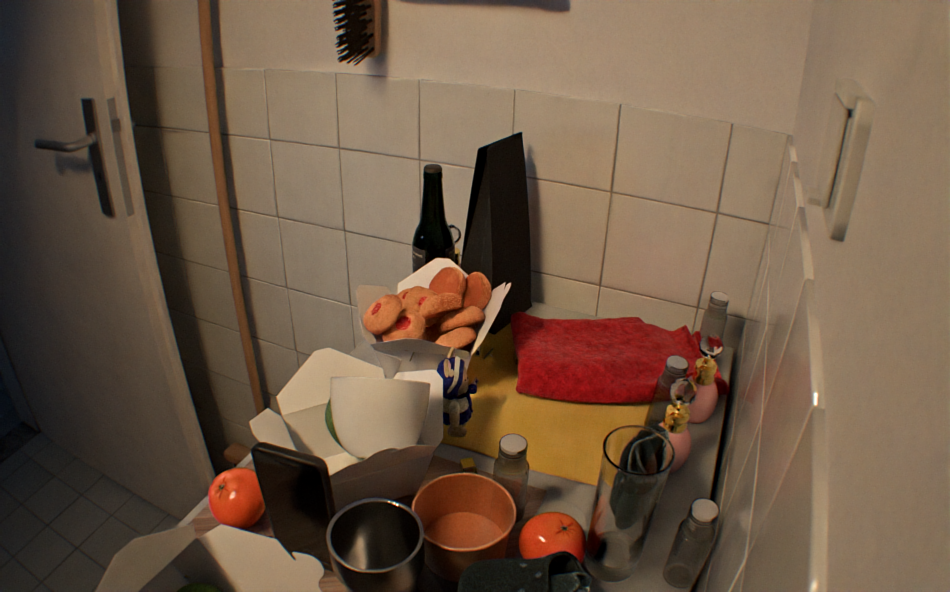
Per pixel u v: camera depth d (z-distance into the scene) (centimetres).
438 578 57.2
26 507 159.6
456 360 70.9
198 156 119.9
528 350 81.9
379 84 97.4
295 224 117.6
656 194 88.5
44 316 145.4
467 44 89.7
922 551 13.7
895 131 25.6
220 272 132.7
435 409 65.0
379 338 81.0
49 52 100.4
